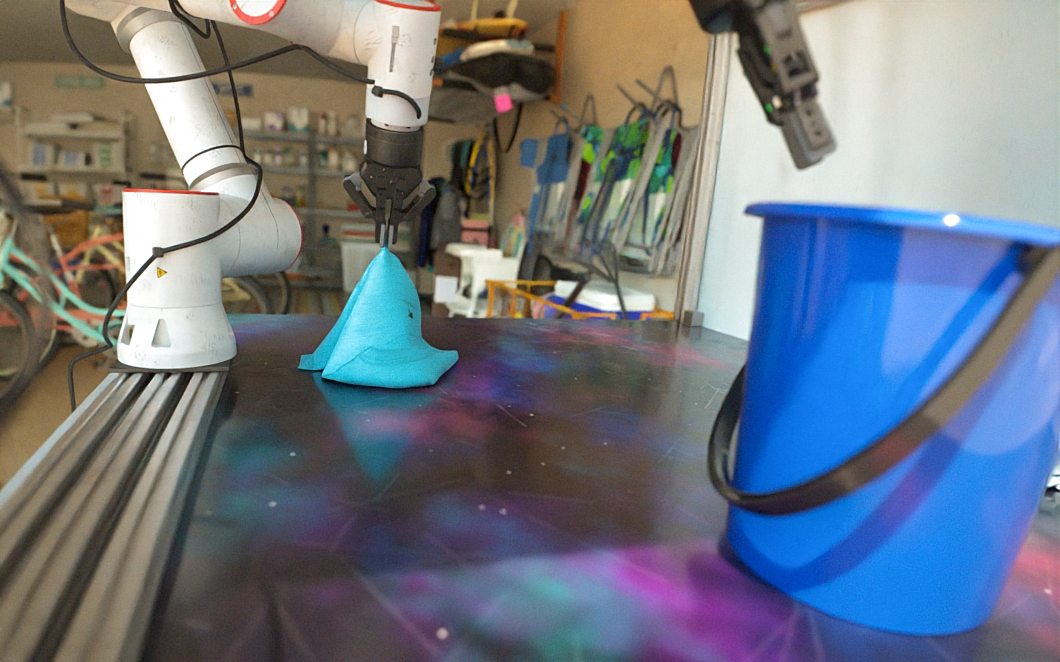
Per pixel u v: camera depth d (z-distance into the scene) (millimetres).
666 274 2847
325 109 7195
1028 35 773
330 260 7025
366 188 7580
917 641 369
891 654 356
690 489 584
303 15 623
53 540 359
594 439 698
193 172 832
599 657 348
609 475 603
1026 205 810
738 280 1434
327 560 424
